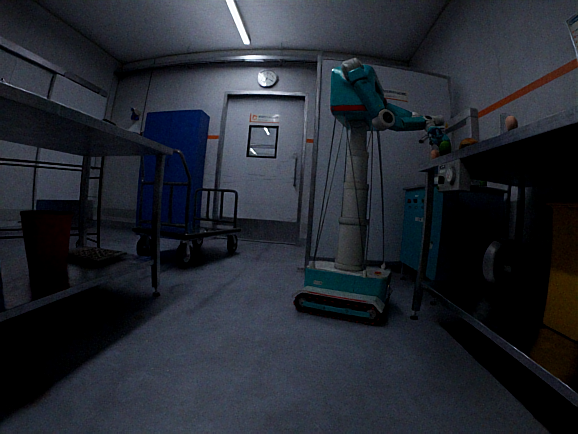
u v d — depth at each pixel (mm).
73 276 985
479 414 597
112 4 2505
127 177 4375
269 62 4095
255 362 991
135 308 1325
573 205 612
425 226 1457
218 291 1824
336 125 2587
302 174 4191
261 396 777
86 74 3427
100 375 700
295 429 629
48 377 578
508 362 866
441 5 2385
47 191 2975
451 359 984
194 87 4250
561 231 681
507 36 1452
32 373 557
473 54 2037
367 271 1602
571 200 1043
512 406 584
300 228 4224
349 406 738
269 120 4311
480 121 2089
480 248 1598
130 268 1307
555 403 507
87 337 909
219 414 662
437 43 2813
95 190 4233
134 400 635
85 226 1611
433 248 1785
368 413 697
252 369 938
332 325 1405
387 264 2597
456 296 1173
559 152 611
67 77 2935
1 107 492
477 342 1109
